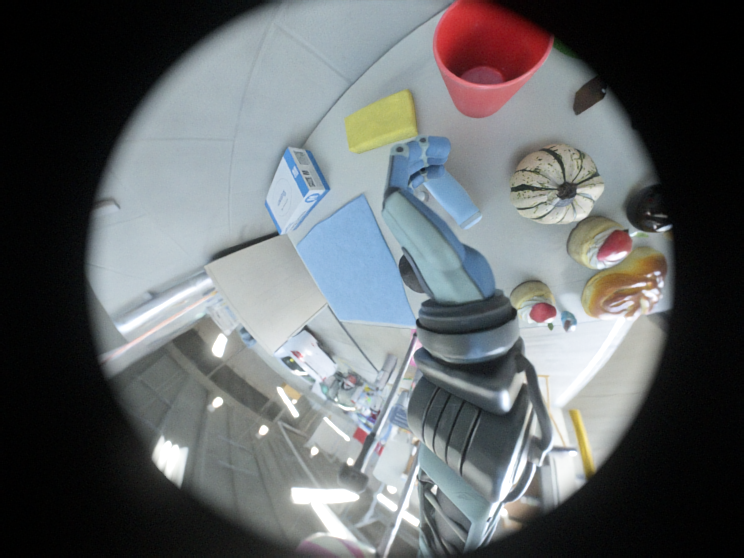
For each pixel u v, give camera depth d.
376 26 0.067
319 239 0.396
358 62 0.116
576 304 0.150
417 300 0.339
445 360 0.065
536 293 0.163
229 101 0.090
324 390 9.176
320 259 0.444
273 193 0.308
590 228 0.092
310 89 0.138
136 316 0.225
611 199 0.072
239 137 0.152
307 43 0.069
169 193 0.133
